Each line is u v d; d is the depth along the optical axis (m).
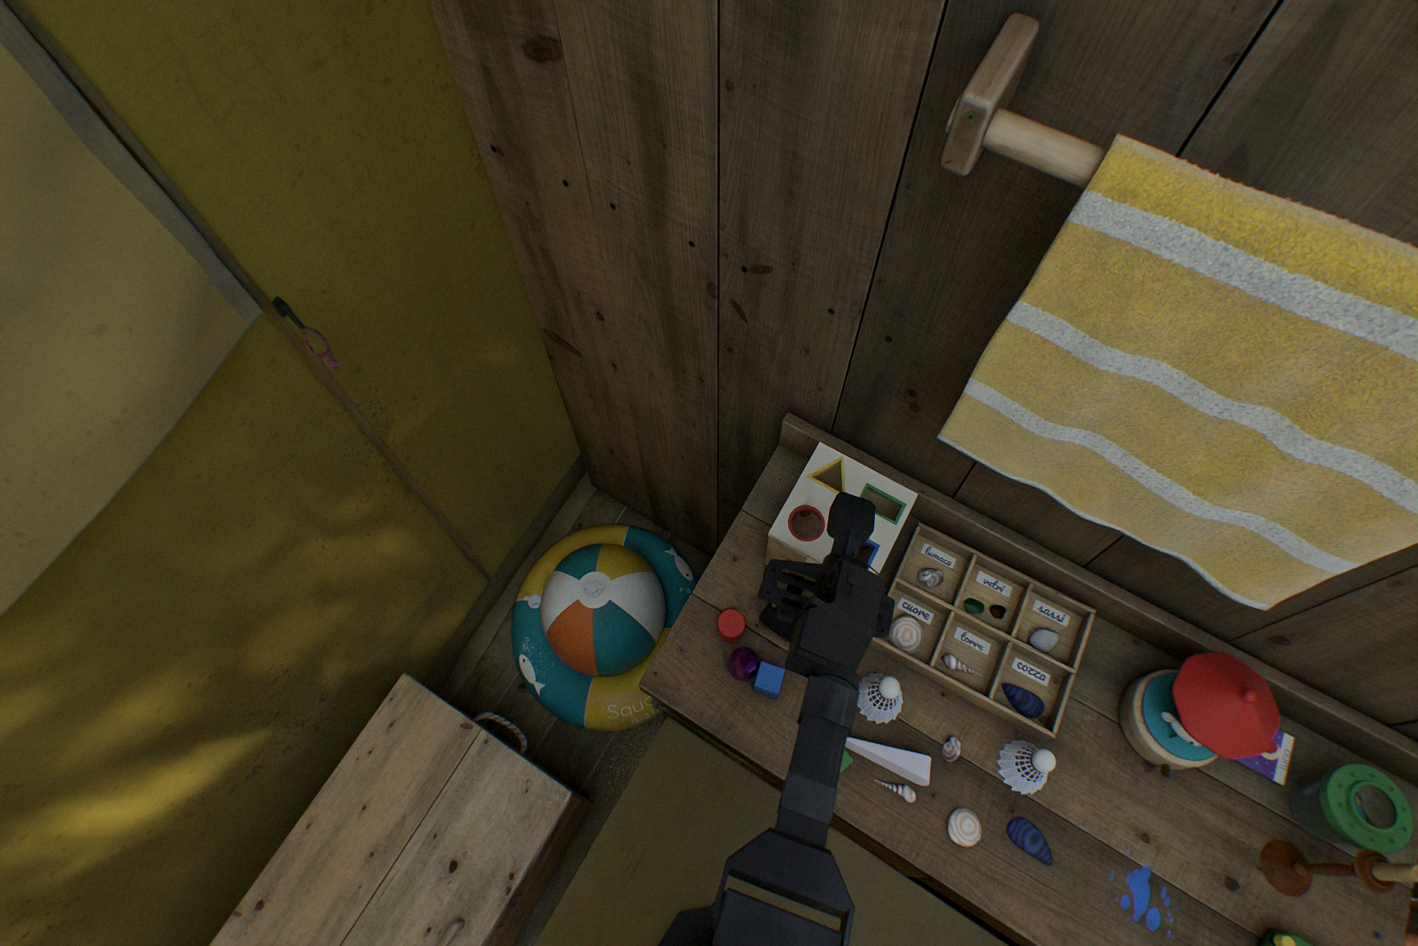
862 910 0.918
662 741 1.003
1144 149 0.473
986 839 0.937
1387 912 0.898
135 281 0.704
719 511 1.596
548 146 0.933
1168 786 0.957
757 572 1.083
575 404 1.570
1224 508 0.637
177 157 0.720
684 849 0.950
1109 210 0.490
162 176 0.701
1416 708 0.871
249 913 1.241
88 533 0.807
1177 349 0.549
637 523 1.919
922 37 0.571
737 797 0.973
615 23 0.721
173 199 0.719
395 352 1.114
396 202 0.987
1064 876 0.918
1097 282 0.540
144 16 0.647
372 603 1.358
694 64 0.708
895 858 1.061
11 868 0.920
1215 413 0.572
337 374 1.027
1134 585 0.982
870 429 1.034
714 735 0.996
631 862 0.945
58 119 0.600
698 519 1.706
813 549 0.974
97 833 1.018
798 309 0.914
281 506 1.046
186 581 0.953
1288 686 0.936
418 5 0.883
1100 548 0.959
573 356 1.387
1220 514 0.647
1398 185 0.482
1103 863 0.923
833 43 0.615
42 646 0.820
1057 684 1.005
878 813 0.951
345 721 1.454
